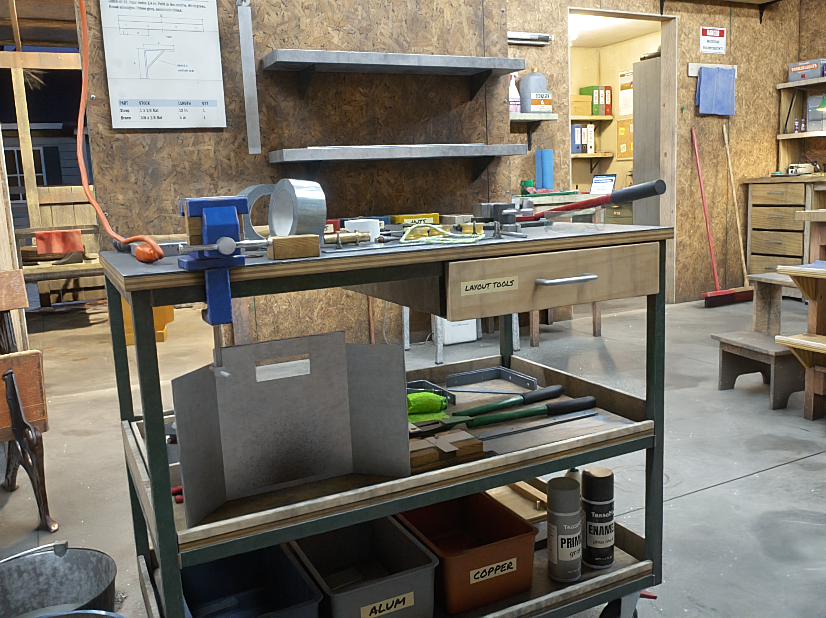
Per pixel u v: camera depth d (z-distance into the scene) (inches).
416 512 63.70
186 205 36.63
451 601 52.75
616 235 51.67
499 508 59.66
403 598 50.31
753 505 83.57
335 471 49.79
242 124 59.47
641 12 196.30
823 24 217.05
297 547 54.11
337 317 168.26
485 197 70.48
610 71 299.78
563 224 62.58
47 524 85.20
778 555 72.42
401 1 64.22
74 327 222.09
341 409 49.42
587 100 293.72
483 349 168.12
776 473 92.05
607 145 306.36
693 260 216.13
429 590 51.21
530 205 62.50
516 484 72.03
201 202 36.37
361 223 52.07
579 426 56.87
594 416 59.47
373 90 64.10
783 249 210.99
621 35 279.47
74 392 146.63
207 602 55.61
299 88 61.18
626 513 83.49
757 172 223.64
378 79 64.17
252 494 47.36
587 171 309.30
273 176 61.12
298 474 48.60
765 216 215.11
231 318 39.74
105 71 54.52
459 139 68.46
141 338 38.76
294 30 60.39
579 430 55.60
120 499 93.37
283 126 60.98
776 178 209.85
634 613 59.45
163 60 56.04
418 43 65.43
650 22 257.71
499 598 54.52
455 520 65.46
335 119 62.89
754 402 120.66
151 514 42.42
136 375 158.42
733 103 212.09
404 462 49.01
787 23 221.61
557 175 190.64
